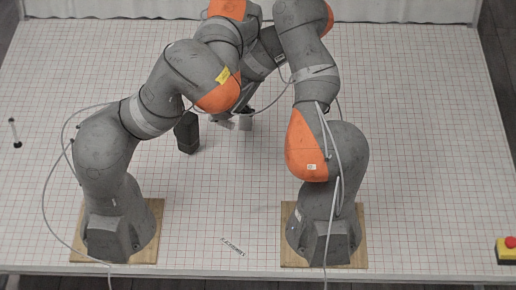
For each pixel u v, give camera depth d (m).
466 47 3.415
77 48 3.405
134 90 3.215
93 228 2.502
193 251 2.651
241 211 2.772
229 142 3.009
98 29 3.499
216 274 2.614
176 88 2.189
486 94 3.203
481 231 2.711
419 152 2.974
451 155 2.963
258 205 2.792
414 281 2.631
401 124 3.079
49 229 2.494
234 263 2.617
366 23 3.827
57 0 3.500
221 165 2.926
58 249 2.654
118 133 2.393
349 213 2.548
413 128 3.064
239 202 2.801
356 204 2.777
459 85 3.241
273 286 3.532
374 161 2.941
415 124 3.079
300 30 2.430
